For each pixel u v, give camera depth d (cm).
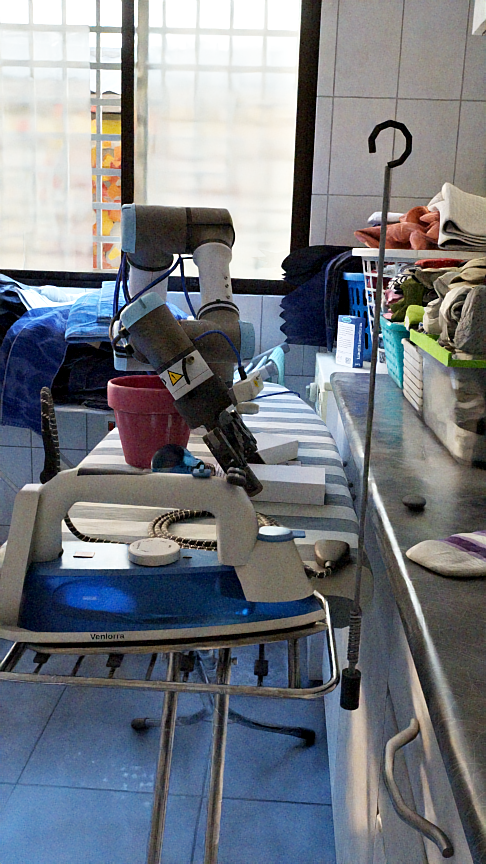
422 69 254.9
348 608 84.6
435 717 51.4
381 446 117.7
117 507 103.2
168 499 69.5
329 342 251.4
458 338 105.7
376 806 94.2
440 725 50.1
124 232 123.4
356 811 114.3
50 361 226.4
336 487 115.7
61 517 70.8
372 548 110.0
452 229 181.7
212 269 122.7
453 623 61.9
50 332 226.1
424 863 65.4
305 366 278.0
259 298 273.7
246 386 104.1
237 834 164.6
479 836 40.3
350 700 66.1
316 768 186.5
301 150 269.7
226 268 123.9
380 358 207.4
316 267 258.7
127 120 270.6
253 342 117.4
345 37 254.1
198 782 180.2
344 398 155.4
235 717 172.9
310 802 174.9
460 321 106.4
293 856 159.2
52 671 224.4
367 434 61.8
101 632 68.0
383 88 256.8
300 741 196.6
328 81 257.2
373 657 103.4
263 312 274.6
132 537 92.9
